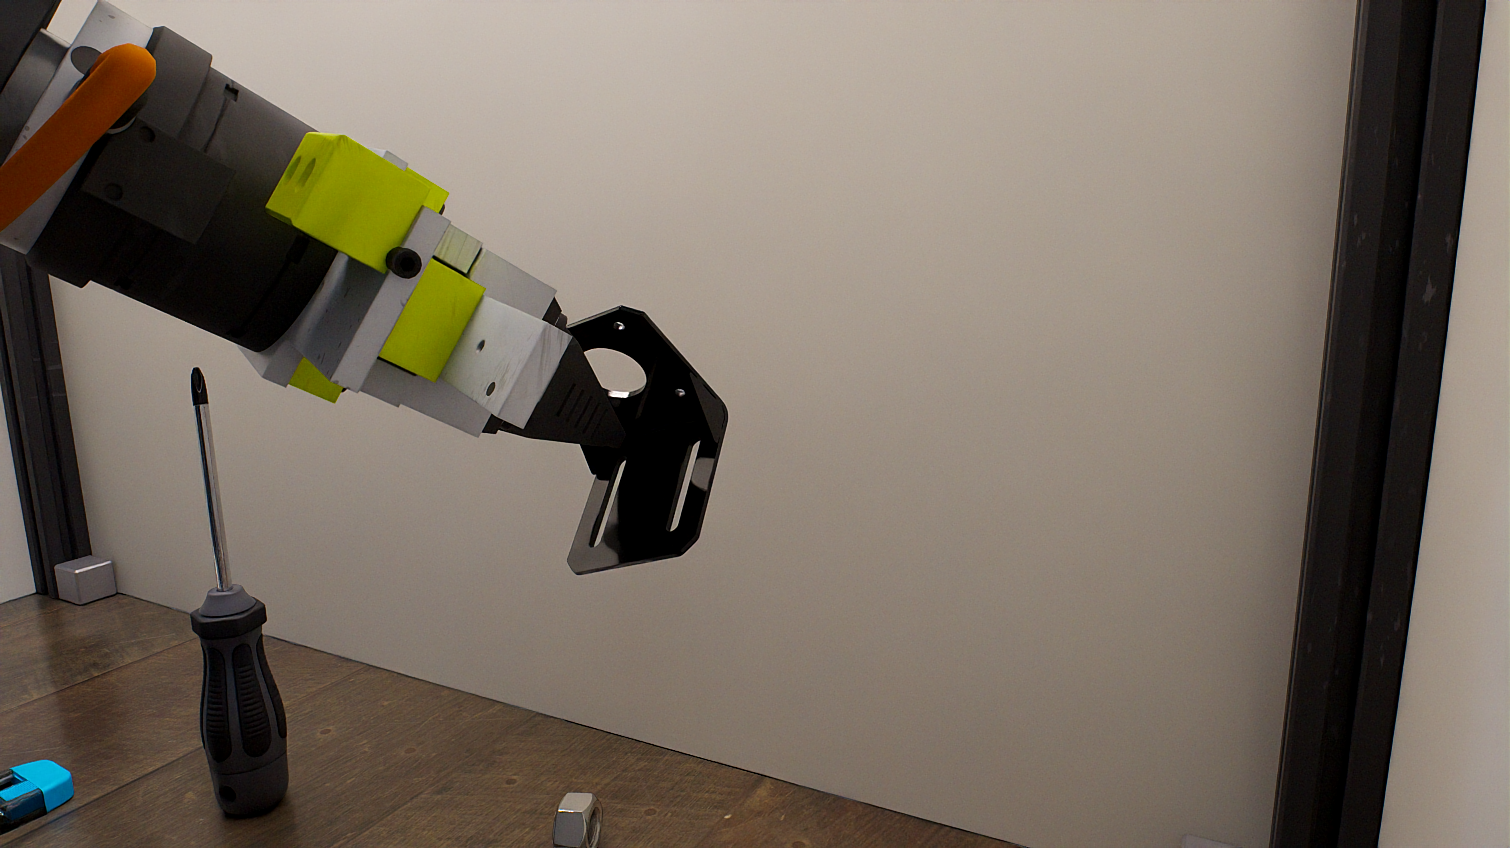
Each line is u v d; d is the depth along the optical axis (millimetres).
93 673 575
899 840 409
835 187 389
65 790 440
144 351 635
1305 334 321
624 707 493
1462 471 244
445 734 502
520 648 521
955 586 396
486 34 456
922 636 407
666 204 427
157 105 194
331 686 557
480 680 540
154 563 677
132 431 660
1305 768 317
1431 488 281
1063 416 363
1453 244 273
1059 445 366
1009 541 382
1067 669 380
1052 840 397
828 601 426
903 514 401
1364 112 277
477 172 474
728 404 431
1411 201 281
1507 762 184
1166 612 359
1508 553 197
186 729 508
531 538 502
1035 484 373
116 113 157
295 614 610
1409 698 285
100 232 195
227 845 410
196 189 194
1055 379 362
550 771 466
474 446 509
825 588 425
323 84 513
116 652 605
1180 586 354
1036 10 341
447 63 470
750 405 426
